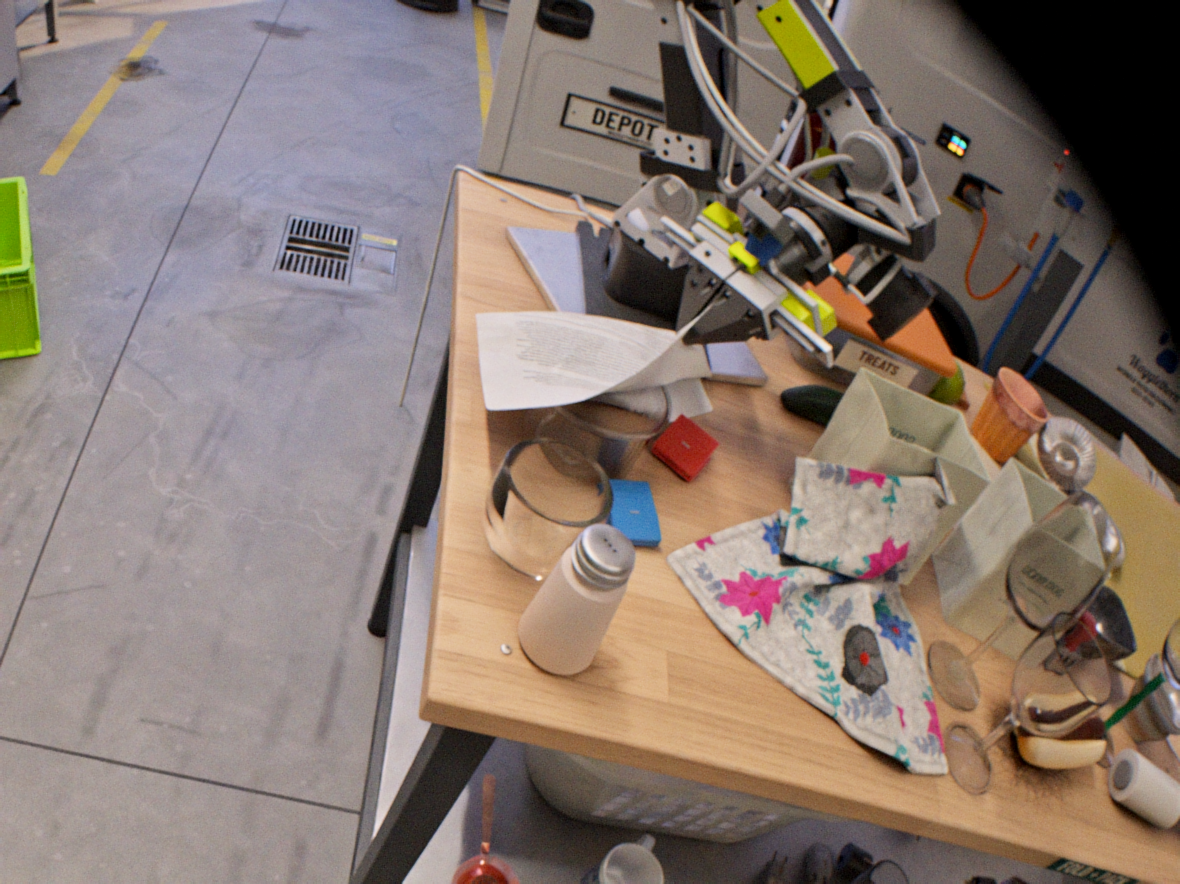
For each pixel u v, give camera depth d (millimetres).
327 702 1598
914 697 619
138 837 1491
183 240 2175
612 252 773
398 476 1823
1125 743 609
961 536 645
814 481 627
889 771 594
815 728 610
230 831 1497
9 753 1552
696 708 615
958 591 645
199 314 2037
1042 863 579
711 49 553
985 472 549
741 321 597
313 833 1496
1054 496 558
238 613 1673
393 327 2033
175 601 1683
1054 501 562
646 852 1062
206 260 2136
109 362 1960
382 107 2585
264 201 2270
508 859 1159
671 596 658
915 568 657
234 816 1508
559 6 1836
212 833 1495
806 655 632
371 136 2478
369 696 1604
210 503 1783
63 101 2566
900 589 674
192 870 1468
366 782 1238
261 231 2200
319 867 1471
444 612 646
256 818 1506
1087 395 1941
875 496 587
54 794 1521
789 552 644
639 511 669
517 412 737
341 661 1633
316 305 2061
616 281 768
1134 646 581
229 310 2045
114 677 1615
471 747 716
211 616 1670
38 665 1625
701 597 653
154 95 2582
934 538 622
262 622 1666
